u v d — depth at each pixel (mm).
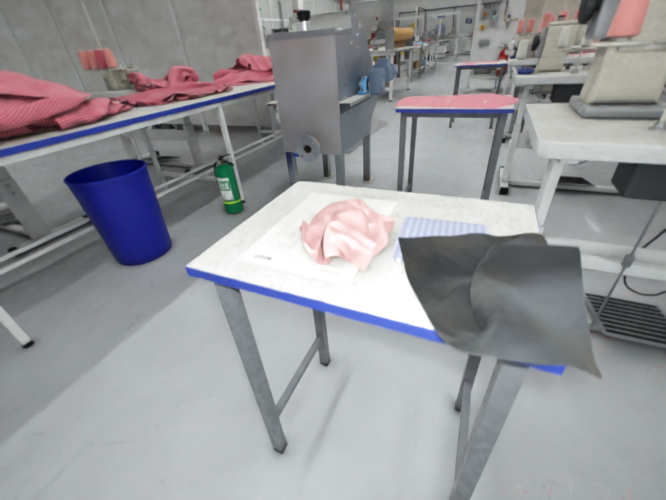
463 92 6336
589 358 355
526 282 396
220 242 588
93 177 1769
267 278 486
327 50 1703
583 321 377
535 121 953
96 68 2919
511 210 616
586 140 763
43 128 1435
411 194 711
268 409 790
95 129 1415
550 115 1004
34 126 1396
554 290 389
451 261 477
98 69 2942
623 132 797
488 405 450
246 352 666
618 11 667
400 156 1768
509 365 395
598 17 869
